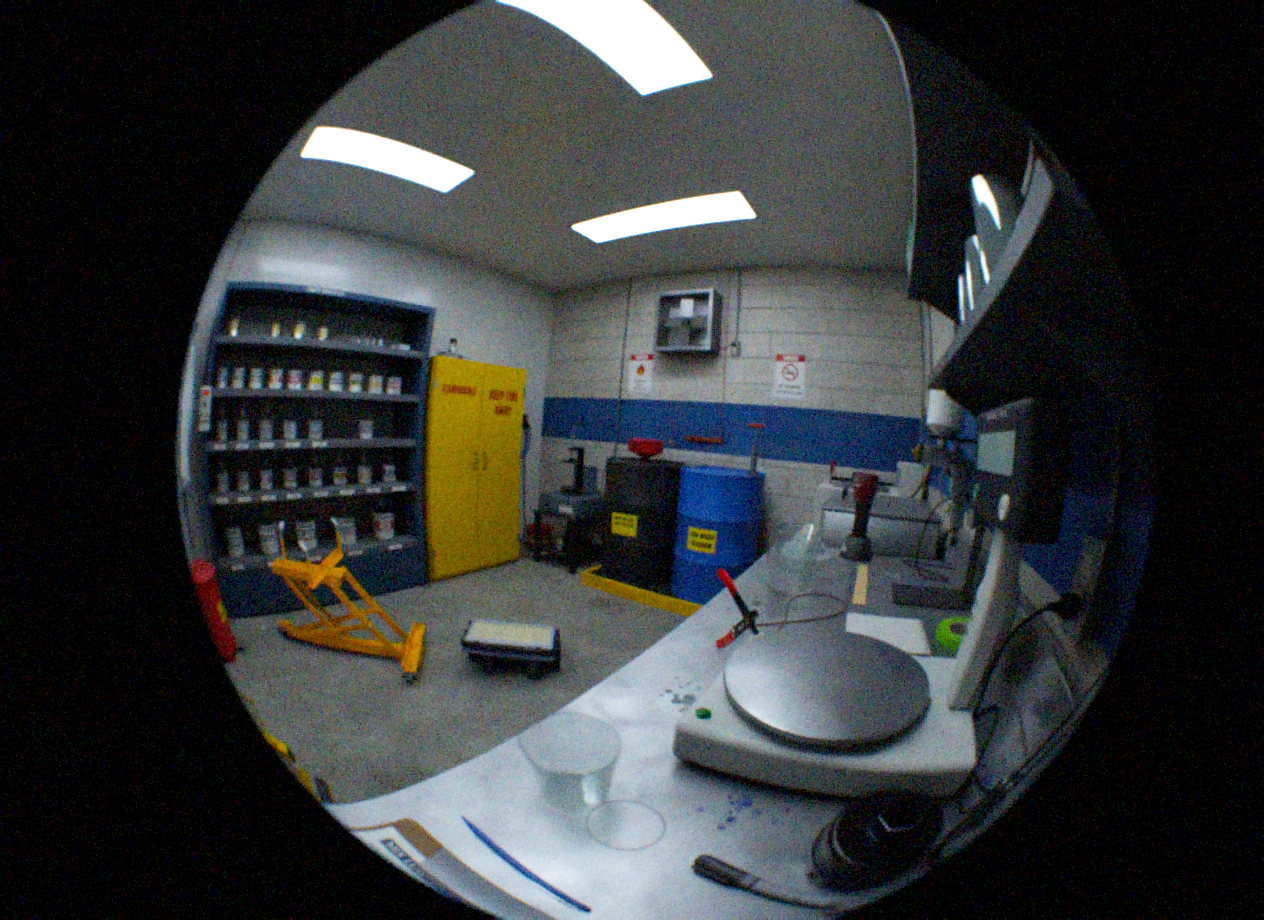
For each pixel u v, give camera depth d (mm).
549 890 131
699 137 1475
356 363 2296
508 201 2091
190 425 774
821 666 383
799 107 1127
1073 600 221
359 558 2074
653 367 3568
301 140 585
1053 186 62
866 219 1969
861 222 2023
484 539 3074
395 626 1662
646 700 441
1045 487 200
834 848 154
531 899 114
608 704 425
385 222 2021
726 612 727
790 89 1019
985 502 309
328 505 2173
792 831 217
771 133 1364
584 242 2824
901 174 1395
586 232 2632
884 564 1026
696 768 319
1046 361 290
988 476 308
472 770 263
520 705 1515
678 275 3433
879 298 2650
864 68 743
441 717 1269
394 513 2708
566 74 992
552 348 4128
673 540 3116
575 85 1075
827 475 2905
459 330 3140
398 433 2626
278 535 1746
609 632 2383
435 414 2584
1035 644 318
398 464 2498
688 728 318
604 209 2286
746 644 441
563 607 2664
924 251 717
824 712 299
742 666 391
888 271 2593
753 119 1280
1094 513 262
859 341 2752
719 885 157
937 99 243
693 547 2717
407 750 980
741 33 724
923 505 1513
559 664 1877
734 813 251
